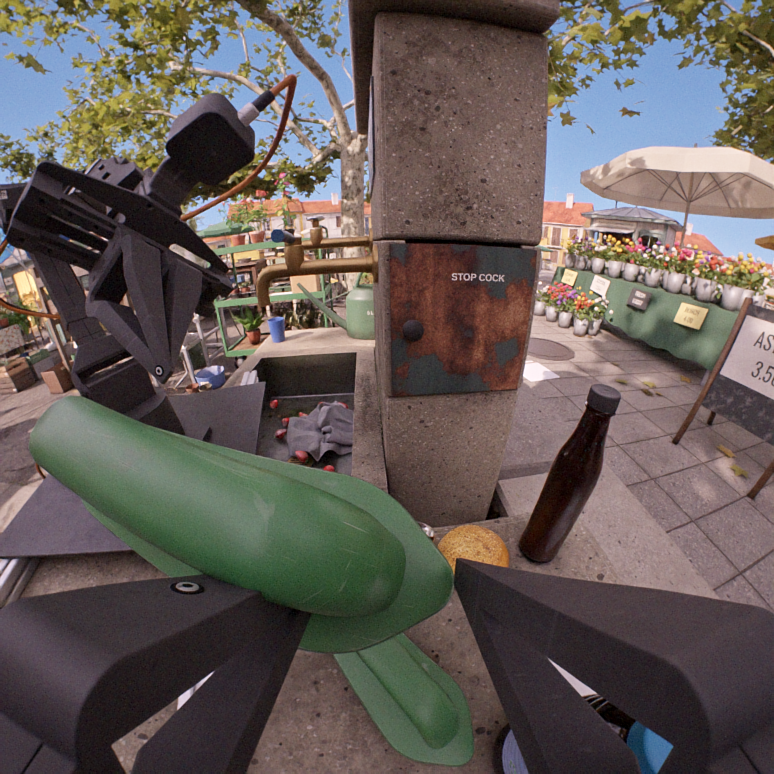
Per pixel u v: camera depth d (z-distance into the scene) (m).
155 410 0.338
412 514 0.622
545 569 0.259
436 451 0.540
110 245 0.118
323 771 0.117
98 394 0.288
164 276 0.148
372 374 0.927
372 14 0.232
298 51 3.000
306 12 4.933
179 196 0.158
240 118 0.138
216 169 0.156
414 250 0.370
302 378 1.141
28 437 1.481
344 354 1.110
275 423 1.002
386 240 0.370
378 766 0.122
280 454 0.854
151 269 0.123
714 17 1.328
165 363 0.122
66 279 0.287
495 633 0.055
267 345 1.210
